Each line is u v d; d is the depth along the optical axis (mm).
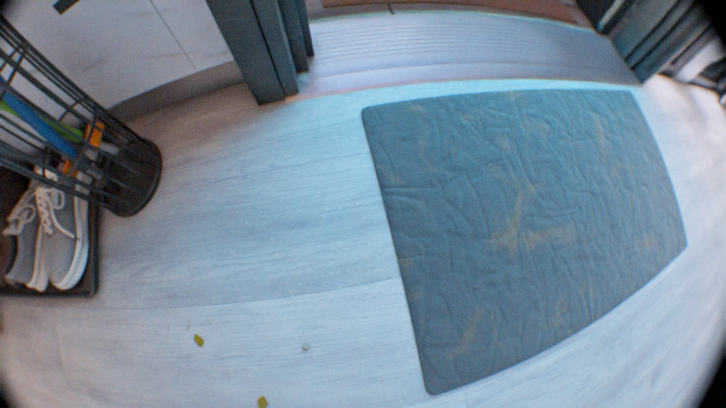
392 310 339
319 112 420
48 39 185
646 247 342
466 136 401
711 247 329
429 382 306
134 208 368
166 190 388
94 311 329
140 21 251
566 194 374
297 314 339
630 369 282
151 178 390
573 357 305
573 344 311
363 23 475
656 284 323
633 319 310
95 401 277
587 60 468
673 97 468
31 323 307
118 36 255
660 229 349
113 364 305
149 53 309
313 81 434
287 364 320
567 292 331
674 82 493
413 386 309
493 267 347
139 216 377
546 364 306
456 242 357
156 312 335
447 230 362
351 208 377
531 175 383
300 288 348
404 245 357
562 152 395
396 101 424
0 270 296
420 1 501
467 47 458
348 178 389
